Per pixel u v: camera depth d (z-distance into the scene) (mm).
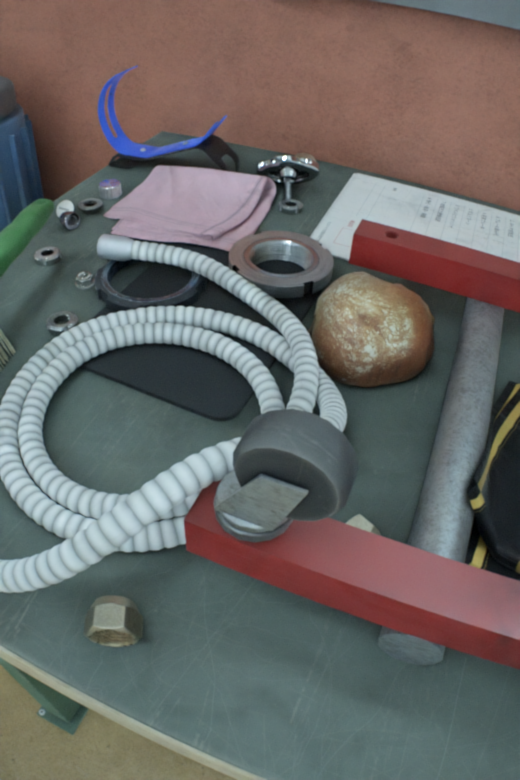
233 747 247
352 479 222
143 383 420
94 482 359
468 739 250
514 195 666
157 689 267
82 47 760
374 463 380
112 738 898
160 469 370
